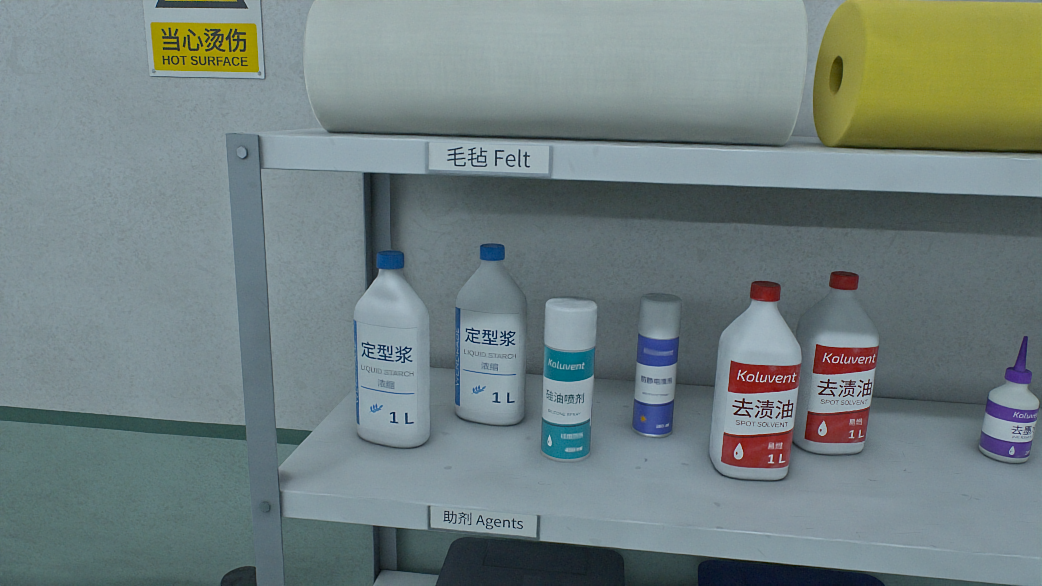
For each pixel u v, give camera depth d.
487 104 0.767
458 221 1.240
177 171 1.282
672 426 1.060
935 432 1.062
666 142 0.800
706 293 1.216
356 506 0.854
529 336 1.272
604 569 1.223
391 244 1.264
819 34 1.104
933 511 0.851
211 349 1.354
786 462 0.905
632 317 1.241
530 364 1.284
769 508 0.848
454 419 1.065
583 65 0.736
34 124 1.294
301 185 1.260
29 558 1.519
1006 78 0.711
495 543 1.281
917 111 0.731
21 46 1.264
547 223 1.222
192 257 1.316
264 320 0.806
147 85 1.252
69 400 1.418
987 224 1.137
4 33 1.262
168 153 1.276
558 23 0.741
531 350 1.277
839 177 0.703
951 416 1.120
